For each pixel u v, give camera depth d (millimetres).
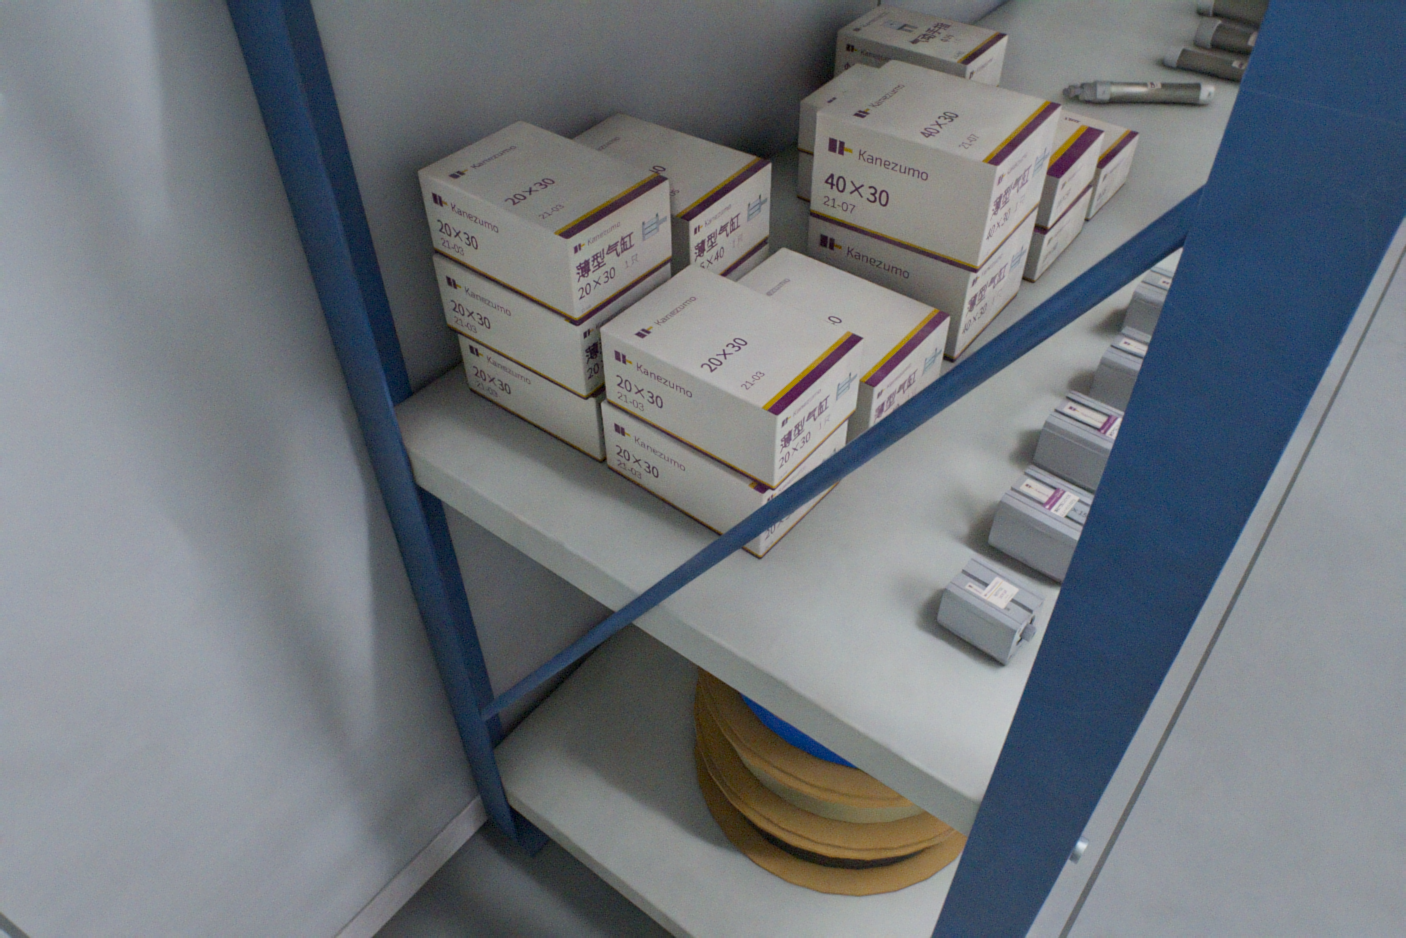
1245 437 259
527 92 616
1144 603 312
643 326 517
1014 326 287
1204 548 286
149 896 646
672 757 899
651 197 521
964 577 490
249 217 503
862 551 541
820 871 820
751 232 636
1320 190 216
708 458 520
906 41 804
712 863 829
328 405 596
